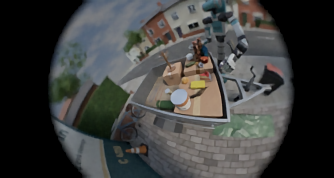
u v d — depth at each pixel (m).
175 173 0.433
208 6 0.243
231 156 0.296
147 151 0.831
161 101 0.808
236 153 0.281
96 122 0.675
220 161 0.332
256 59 0.666
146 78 1.232
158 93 1.143
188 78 0.583
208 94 0.386
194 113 0.359
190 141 0.730
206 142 0.612
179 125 0.724
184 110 0.399
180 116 0.382
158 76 1.555
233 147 0.360
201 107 0.360
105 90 0.980
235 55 0.208
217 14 0.280
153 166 0.594
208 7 0.255
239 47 0.177
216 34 0.521
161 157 0.695
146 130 1.202
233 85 0.861
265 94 0.337
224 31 0.392
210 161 0.400
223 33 0.423
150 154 0.785
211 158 0.424
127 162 0.474
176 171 0.455
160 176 0.417
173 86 1.062
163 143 0.872
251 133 0.294
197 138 0.713
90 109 0.614
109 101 1.053
